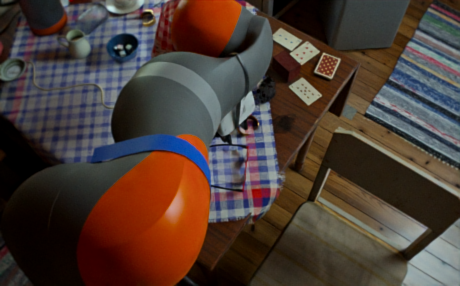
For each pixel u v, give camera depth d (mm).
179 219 383
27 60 1330
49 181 398
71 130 1210
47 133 1203
